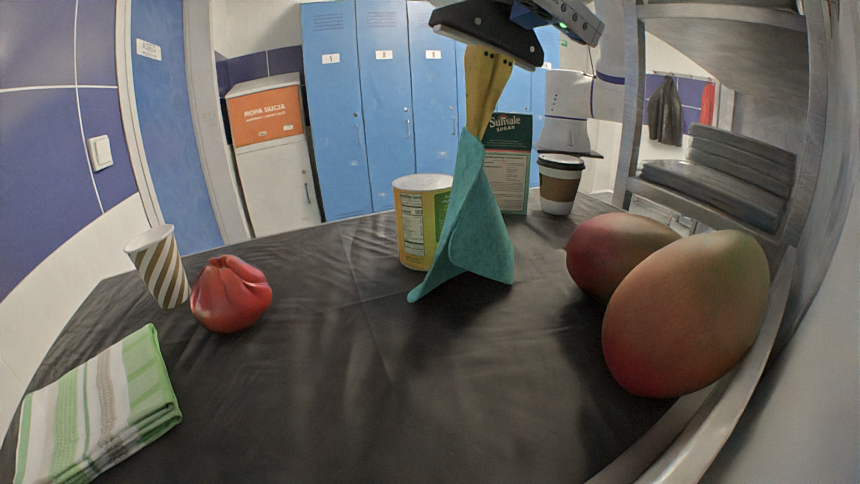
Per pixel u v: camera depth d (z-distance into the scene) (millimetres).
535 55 221
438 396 204
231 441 160
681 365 125
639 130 486
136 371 187
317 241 448
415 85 1737
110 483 92
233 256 260
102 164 418
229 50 1545
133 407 150
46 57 156
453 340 255
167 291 287
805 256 196
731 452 90
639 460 131
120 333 246
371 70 1601
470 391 206
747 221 312
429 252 345
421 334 264
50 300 238
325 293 326
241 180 1694
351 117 1698
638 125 479
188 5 975
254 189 1754
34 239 210
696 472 62
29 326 173
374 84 1649
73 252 322
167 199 1022
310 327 276
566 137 884
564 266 349
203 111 1339
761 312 100
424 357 240
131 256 246
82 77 293
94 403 139
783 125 481
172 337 252
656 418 154
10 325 129
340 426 182
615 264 222
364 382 218
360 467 154
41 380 139
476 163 224
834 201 95
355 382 218
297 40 1708
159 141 949
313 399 202
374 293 323
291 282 349
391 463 157
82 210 358
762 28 153
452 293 317
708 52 384
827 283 72
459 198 240
